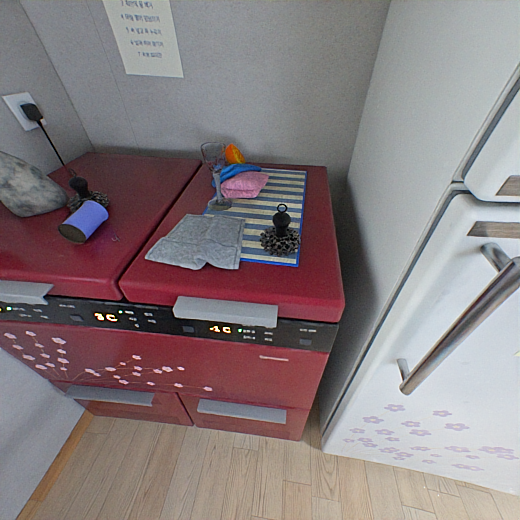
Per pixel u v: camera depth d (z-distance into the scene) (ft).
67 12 2.757
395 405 2.264
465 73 1.143
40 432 3.284
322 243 1.993
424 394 2.061
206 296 1.671
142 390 2.976
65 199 2.352
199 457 3.663
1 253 1.894
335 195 3.666
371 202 2.217
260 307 1.634
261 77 2.856
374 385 2.073
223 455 3.676
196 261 1.713
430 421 2.386
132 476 3.541
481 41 1.081
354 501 3.367
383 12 2.452
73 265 1.808
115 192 2.558
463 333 1.192
